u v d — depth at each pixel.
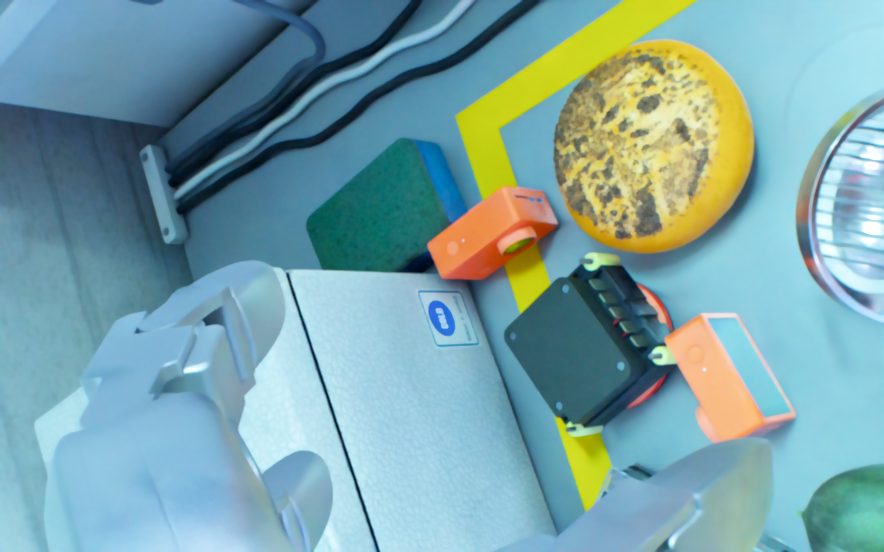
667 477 0.196
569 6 0.578
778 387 0.520
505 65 0.608
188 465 0.176
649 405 0.570
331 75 0.697
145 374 0.216
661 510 0.184
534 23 0.593
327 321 0.536
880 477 0.458
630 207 0.516
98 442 0.187
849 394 0.501
